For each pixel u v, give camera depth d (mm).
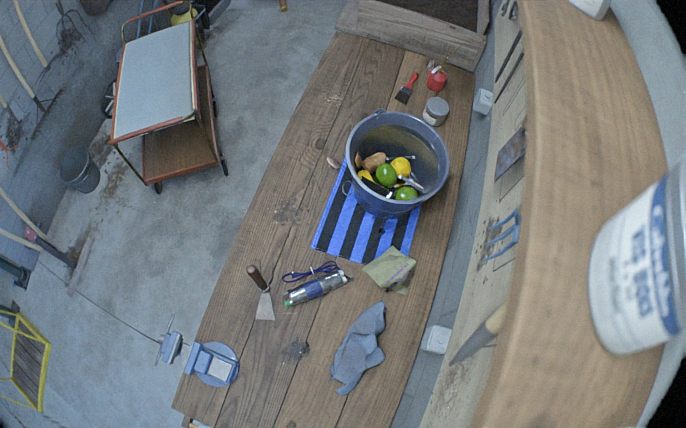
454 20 1524
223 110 2497
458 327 763
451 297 986
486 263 730
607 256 162
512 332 172
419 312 1147
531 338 168
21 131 1594
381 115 1157
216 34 2818
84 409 1654
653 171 215
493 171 882
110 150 2376
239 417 1004
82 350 1823
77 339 1847
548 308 174
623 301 138
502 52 1034
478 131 1267
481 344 506
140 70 1712
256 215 1266
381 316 1093
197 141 2039
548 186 204
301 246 1227
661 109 233
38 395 1581
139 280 2030
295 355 1092
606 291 155
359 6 1509
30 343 1752
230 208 2220
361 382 1060
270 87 2577
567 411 148
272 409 1020
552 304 175
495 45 1156
